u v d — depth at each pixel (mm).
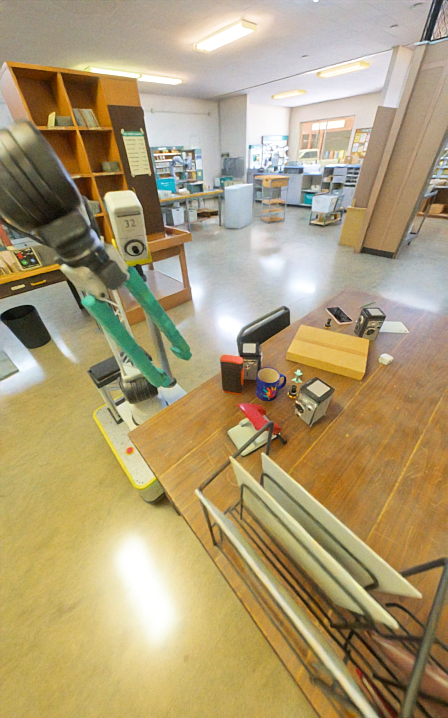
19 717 839
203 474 687
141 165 2272
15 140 254
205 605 1027
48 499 1379
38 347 2528
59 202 292
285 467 693
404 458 697
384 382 924
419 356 1028
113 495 1380
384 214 3846
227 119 9143
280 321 1292
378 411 824
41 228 310
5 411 1888
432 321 1224
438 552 535
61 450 1611
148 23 3602
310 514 365
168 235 2859
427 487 636
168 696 858
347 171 6533
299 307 2932
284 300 3086
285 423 804
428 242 4621
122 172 2217
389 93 5411
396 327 1190
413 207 3547
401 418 800
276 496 478
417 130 3173
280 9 3434
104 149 2255
